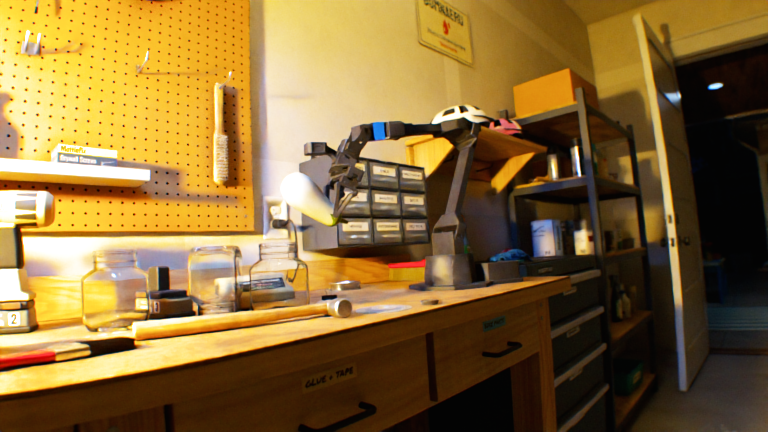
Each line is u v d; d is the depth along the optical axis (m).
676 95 3.250
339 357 0.556
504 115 2.248
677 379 2.657
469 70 2.133
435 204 1.792
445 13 2.026
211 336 0.562
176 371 0.408
